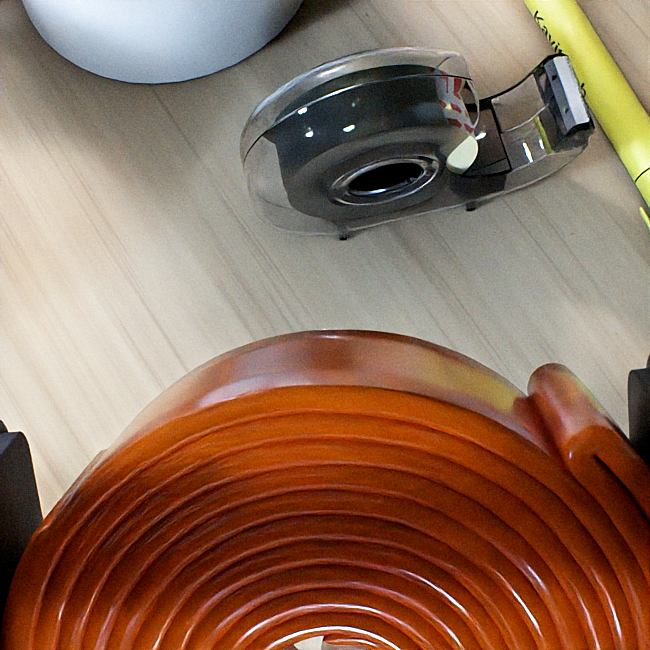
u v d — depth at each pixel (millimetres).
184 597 92
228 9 373
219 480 90
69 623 92
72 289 387
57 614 92
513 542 90
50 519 94
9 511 104
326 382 90
